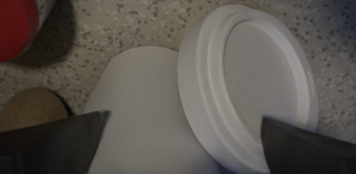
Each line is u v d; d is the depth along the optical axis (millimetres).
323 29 264
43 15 215
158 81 237
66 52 280
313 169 143
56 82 295
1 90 300
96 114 191
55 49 279
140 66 250
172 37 271
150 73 243
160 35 270
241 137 203
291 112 238
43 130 147
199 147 210
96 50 278
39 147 136
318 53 275
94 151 190
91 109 228
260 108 219
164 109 217
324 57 276
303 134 159
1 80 295
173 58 266
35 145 133
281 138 171
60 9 261
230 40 217
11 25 199
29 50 280
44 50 279
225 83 200
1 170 120
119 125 205
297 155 156
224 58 209
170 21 264
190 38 214
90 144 184
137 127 203
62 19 265
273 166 180
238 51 219
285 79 242
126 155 188
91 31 270
